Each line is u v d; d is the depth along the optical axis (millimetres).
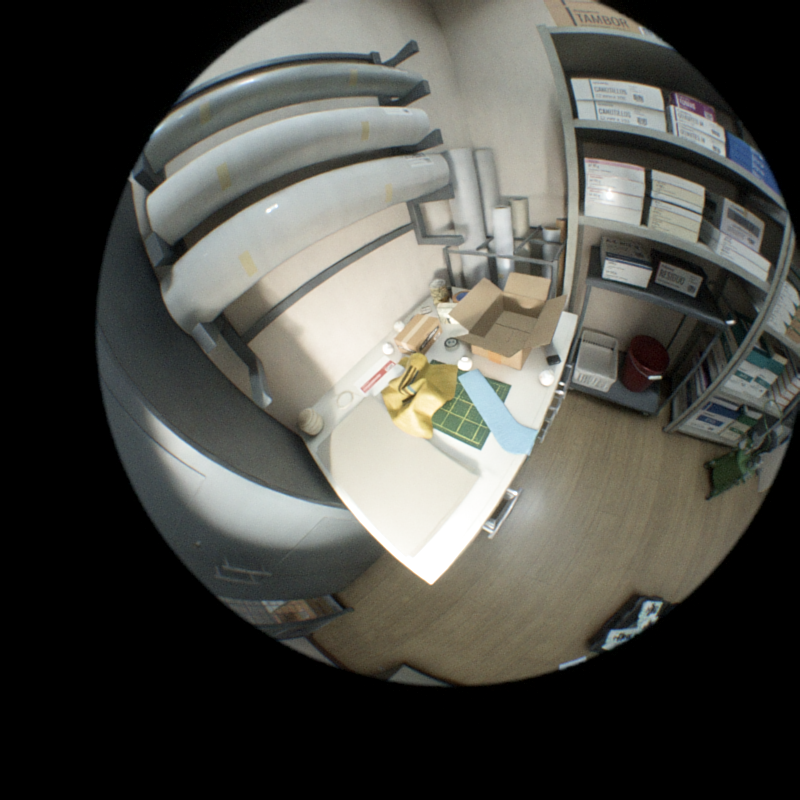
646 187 420
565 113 356
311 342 634
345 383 739
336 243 614
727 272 407
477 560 624
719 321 374
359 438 538
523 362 629
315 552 306
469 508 368
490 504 367
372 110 346
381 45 281
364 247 681
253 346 458
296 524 270
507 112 726
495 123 810
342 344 744
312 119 248
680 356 893
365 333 823
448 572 584
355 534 451
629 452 822
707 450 500
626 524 514
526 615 284
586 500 726
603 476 789
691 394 694
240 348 398
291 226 326
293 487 306
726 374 371
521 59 418
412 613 361
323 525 338
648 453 756
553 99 544
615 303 1099
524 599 378
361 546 489
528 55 380
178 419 107
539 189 972
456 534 323
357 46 229
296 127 230
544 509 768
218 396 279
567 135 410
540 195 994
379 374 743
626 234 813
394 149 618
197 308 198
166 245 107
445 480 419
